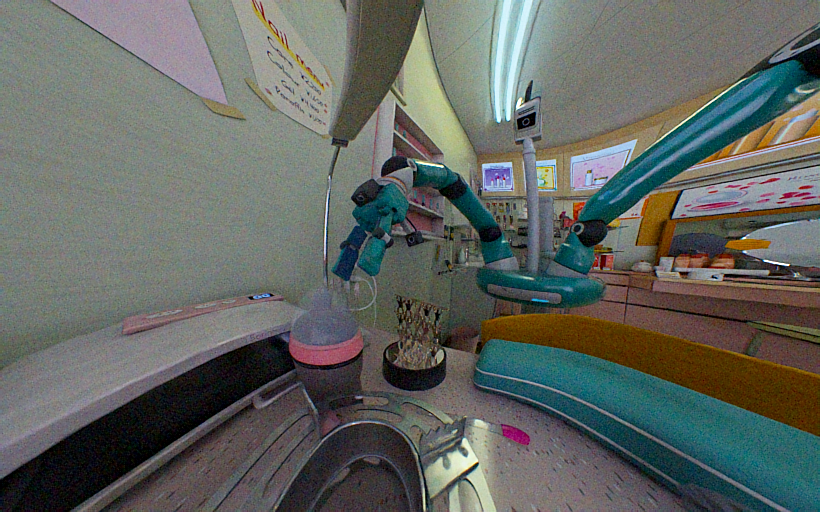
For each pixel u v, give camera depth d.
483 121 1.751
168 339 0.167
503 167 2.414
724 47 1.381
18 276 0.225
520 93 1.368
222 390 0.182
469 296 1.578
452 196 0.579
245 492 0.127
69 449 0.162
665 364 0.263
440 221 1.168
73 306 0.238
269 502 0.085
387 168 0.330
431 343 0.242
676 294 1.587
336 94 0.498
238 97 0.325
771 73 0.368
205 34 0.310
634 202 0.445
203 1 0.316
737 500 0.131
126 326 0.189
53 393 0.137
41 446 0.119
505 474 0.130
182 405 0.173
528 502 0.122
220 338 0.159
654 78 1.431
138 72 0.266
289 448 0.099
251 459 0.098
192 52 0.296
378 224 0.233
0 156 0.222
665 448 0.137
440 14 0.987
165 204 0.265
